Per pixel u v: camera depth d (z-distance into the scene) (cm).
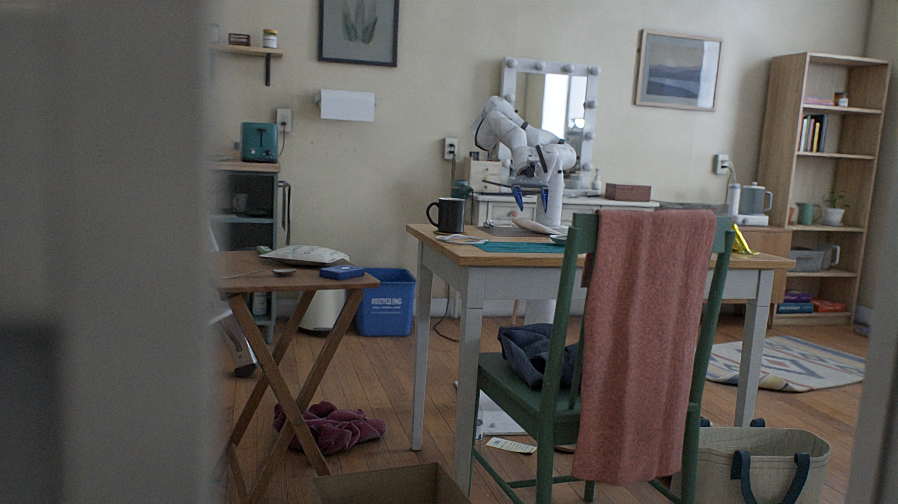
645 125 423.2
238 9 353.8
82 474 22.6
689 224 139.8
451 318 405.2
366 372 301.9
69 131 21.0
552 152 240.6
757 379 195.1
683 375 145.7
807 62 407.8
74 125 21.0
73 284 21.7
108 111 21.2
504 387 160.5
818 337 409.7
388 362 317.4
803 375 331.0
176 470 23.4
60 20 20.4
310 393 168.8
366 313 355.2
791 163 417.6
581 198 381.3
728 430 182.1
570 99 399.4
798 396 302.6
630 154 423.7
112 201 21.6
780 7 434.3
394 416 255.0
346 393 275.4
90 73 20.9
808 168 454.4
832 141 455.9
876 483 82.9
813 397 302.4
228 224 365.6
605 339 138.4
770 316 432.7
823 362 354.8
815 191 458.7
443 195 397.3
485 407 265.6
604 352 139.0
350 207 384.5
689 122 430.6
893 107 434.0
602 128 416.1
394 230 393.1
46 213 21.2
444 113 389.8
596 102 396.6
